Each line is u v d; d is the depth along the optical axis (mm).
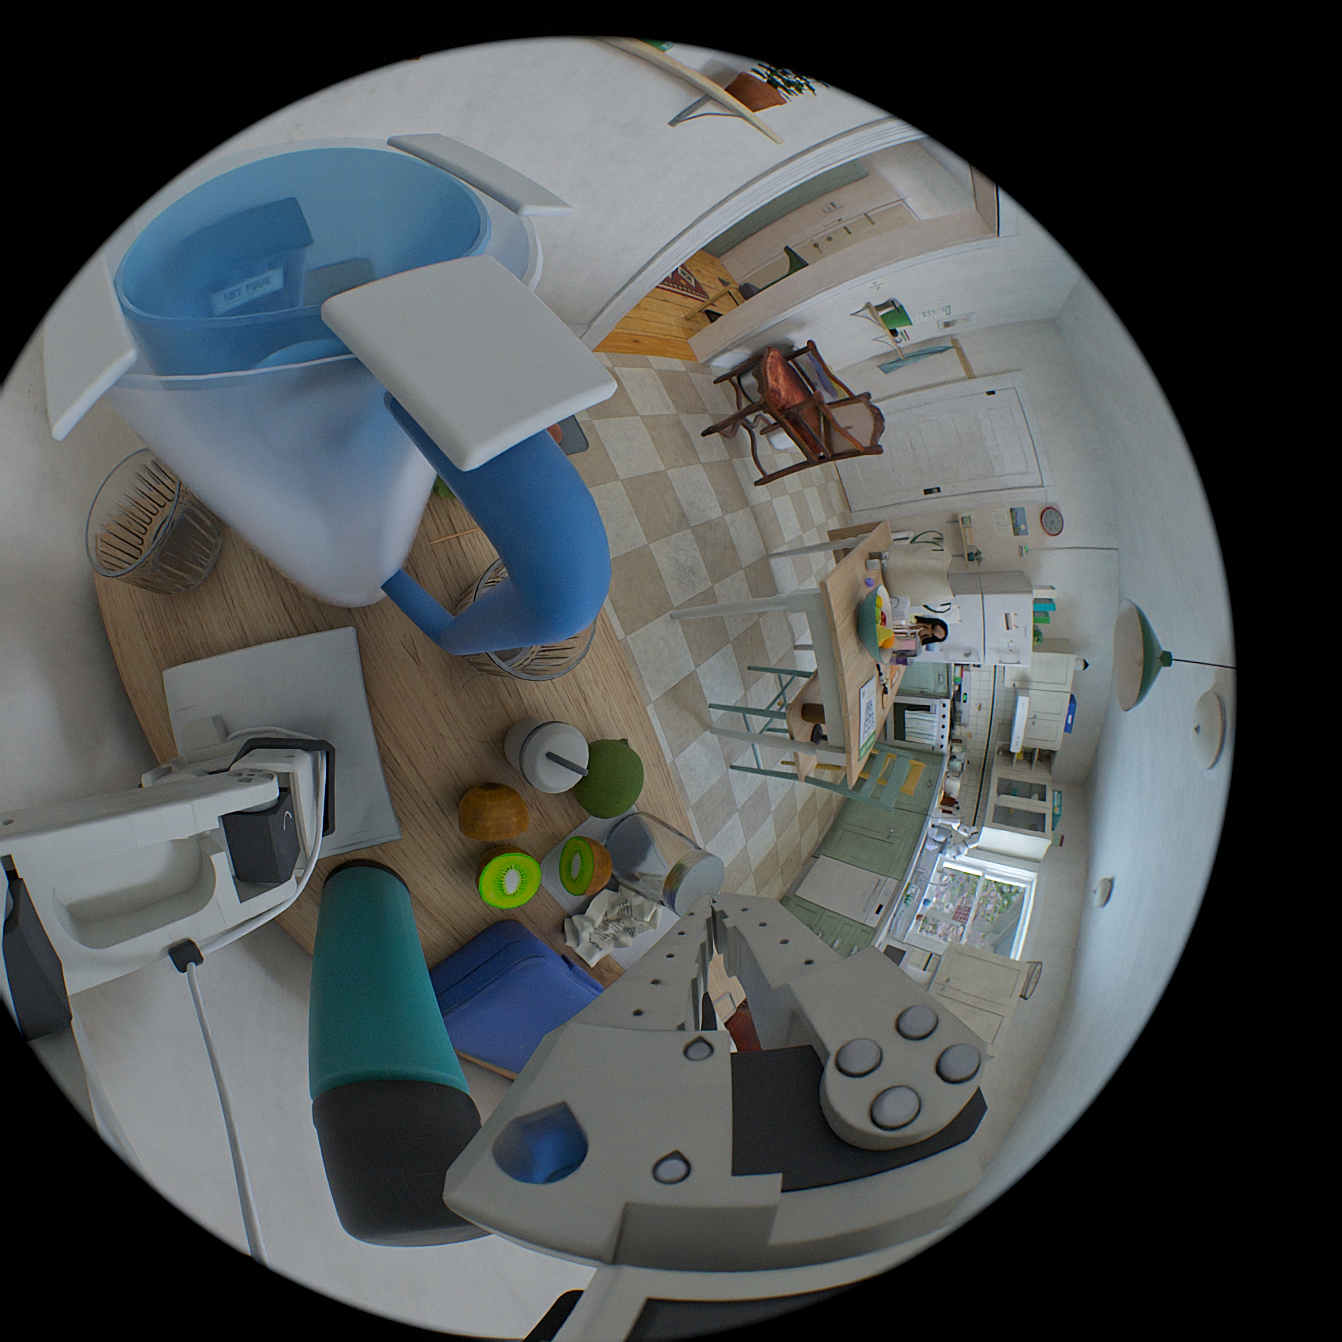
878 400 1860
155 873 58
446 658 274
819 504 2341
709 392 1658
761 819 2069
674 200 374
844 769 1726
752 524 1847
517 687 305
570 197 349
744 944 69
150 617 146
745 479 1814
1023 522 1306
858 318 1037
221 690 175
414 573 256
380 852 253
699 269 1659
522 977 242
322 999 109
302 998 182
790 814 2278
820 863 2415
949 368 1135
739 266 1761
